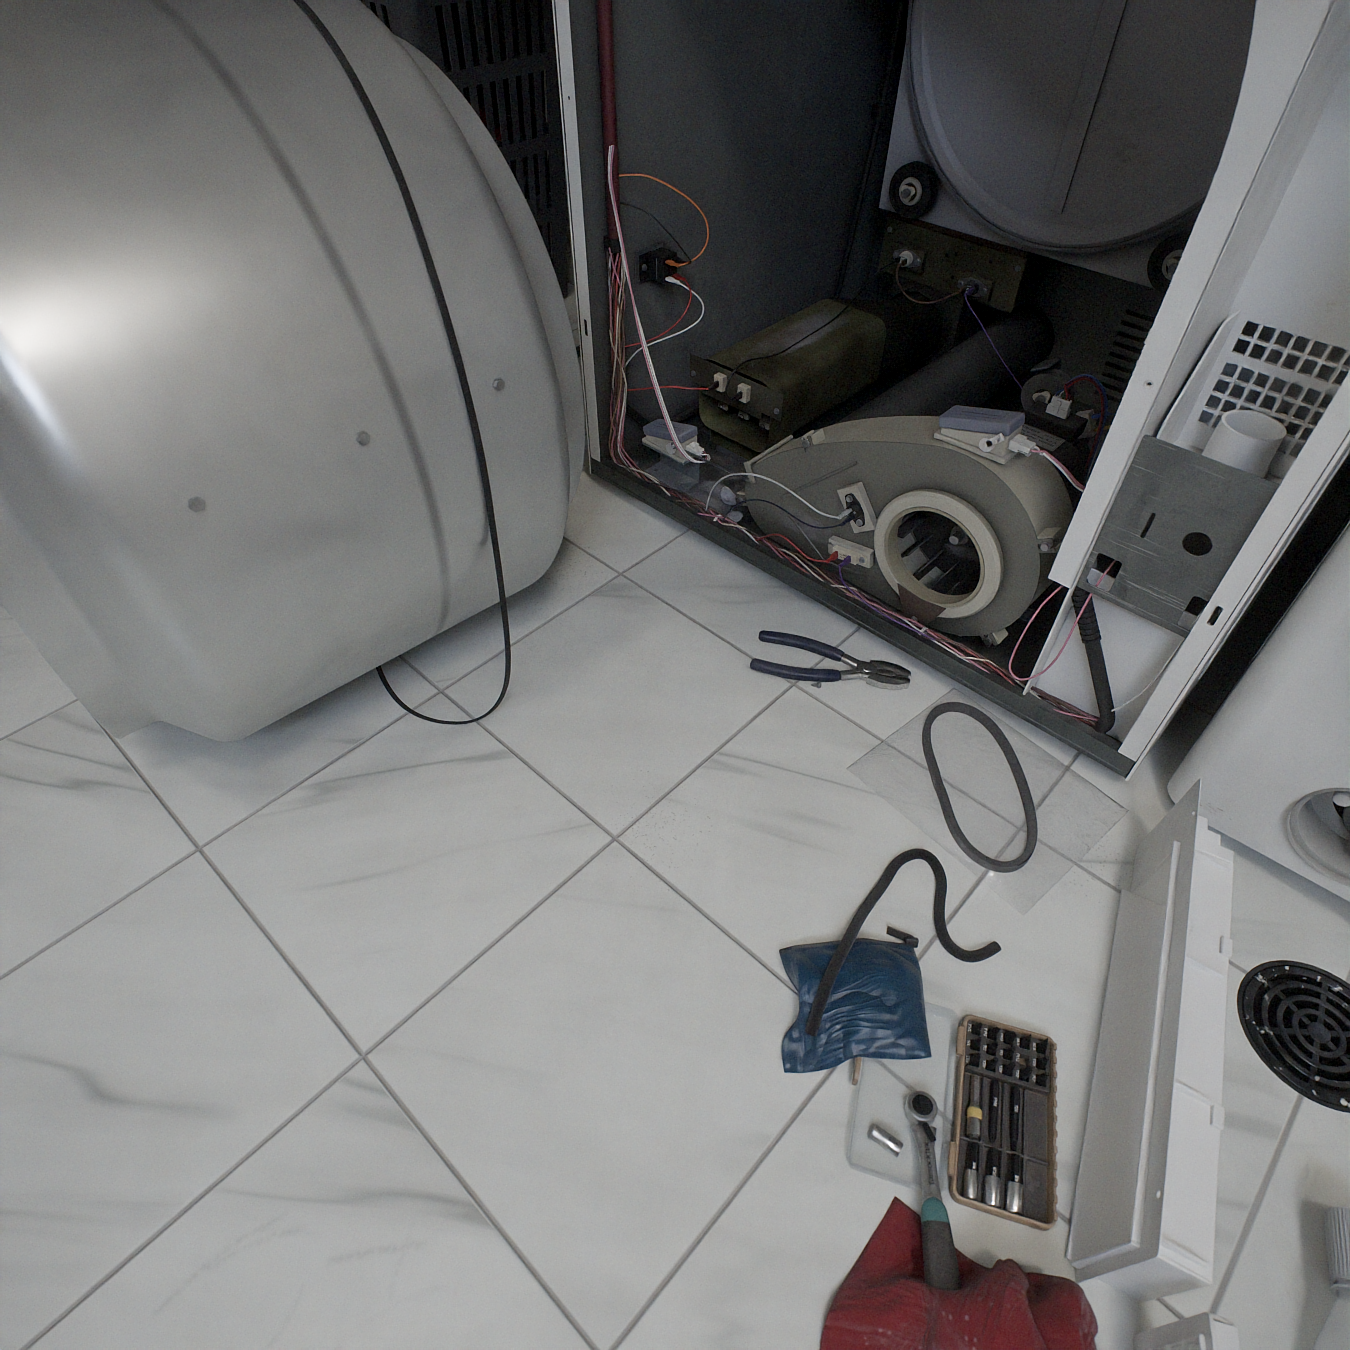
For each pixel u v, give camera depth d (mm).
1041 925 836
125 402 577
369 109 660
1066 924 837
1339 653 708
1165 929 724
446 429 722
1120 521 787
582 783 949
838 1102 723
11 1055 745
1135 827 914
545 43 1471
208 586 650
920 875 873
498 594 943
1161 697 840
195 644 671
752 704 1031
